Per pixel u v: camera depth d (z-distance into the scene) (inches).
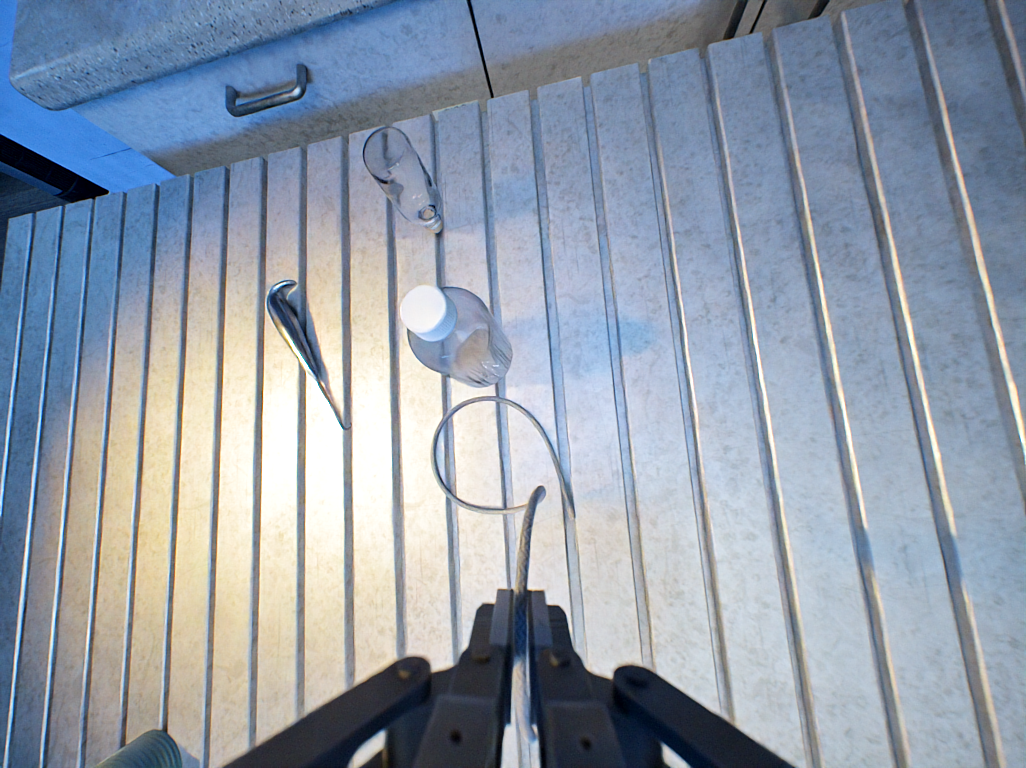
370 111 18.09
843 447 10.86
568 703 2.91
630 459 12.21
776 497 10.99
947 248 10.67
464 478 12.80
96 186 54.08
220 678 13.83
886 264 11.19
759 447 11.48
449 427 13.62
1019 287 10.22
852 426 10.65
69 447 16.74
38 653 15.71
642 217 12.58
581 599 11.63
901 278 10.82
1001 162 10.64
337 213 15.16
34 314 18.14
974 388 10.17
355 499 13.54
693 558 11.09
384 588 12.94
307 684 13.11
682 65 12.90
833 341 10.99
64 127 42.34
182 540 14.88
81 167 48.13
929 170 10.99
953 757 9.38
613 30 15.22
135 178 50.63
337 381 14.26
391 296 14.41
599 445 12.01
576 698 3.19
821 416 10.83
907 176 11.09
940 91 11.17
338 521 13.58
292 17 13.28
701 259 12.03
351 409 14.53
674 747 2.85
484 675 3.47
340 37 14.75
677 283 12.14
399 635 12.76
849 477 10.73
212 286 16.06
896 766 9.95
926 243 10.79
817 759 10.08
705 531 11.52
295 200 15.67
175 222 16.93
